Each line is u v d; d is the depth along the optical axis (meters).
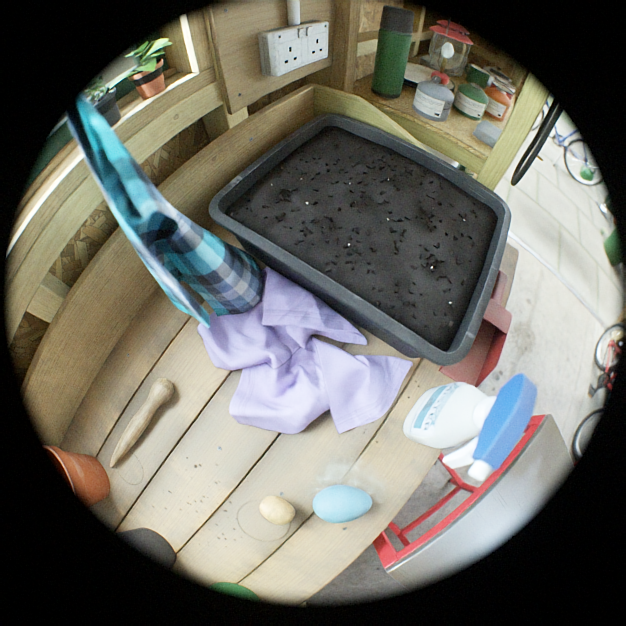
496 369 1.203
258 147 0.456
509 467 0.292
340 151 0.441
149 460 0.328
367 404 0.366
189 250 0.288
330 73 0.478
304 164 0.425
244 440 0.353
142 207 0.163
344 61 0.431
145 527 0.273
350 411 0.364
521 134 0.334
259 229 0.375
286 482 0.330
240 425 0.361
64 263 0.306
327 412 0.371
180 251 0.295
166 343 0.405
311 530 0.297
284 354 0.370
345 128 0.467
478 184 0.393
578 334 1.253
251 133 0.415
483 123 0.491
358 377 0.372
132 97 0.244
